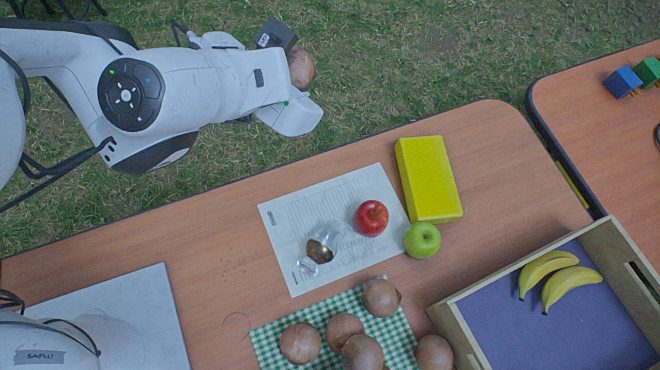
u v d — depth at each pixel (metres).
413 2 2.190
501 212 0.944
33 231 1.552
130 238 0.845
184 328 0.788
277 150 1.777
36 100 1.752
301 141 1.805
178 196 1.656
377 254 0.879
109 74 0.386
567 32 2.208
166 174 1.688
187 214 0.875
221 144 1.763
